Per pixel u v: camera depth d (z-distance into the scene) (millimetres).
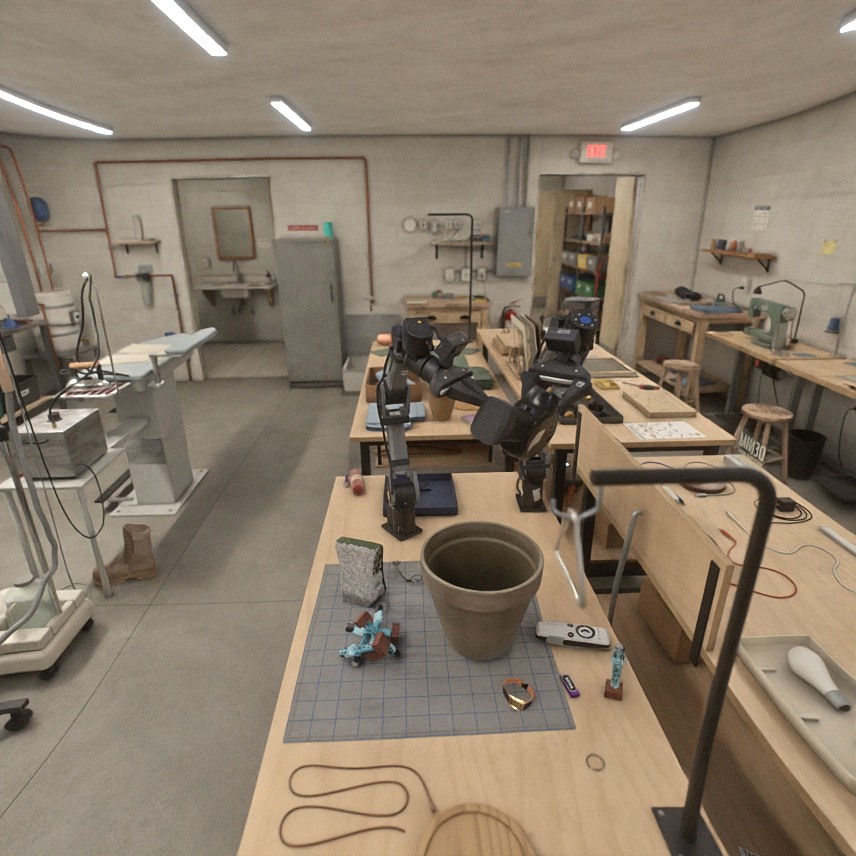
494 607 989
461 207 5404
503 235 5395
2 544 2998
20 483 1968
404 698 1018
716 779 1426
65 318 5177
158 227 5354
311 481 3680
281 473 3801
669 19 2107
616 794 842
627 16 2052
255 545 2978
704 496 1721
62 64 2759
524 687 1033
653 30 2212
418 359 1161
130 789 1717
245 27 2119
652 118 3996
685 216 5521
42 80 3101
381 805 829
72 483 2360
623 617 2004
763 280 4609
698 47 2458
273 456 4071
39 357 5170
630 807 824
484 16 2023
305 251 5168
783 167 4325
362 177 5269
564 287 8848
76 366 2700
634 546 1470
